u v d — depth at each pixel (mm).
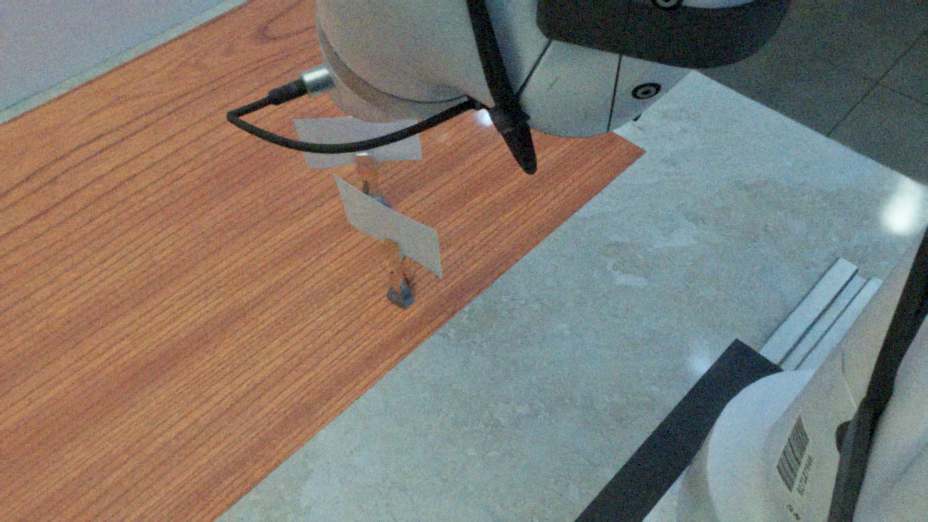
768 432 325
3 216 587
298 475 451
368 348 504
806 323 463
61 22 660
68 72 690
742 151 615
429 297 530
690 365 492
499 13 194
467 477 447
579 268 544
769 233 560
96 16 679
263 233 570
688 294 527
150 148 632
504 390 483
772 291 527
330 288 537
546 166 609
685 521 357
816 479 267
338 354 502
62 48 673
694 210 576
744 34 176
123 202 594
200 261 555
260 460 456
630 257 549
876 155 1739
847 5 2108
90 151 631
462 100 272
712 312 517
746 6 170
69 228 578
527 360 497
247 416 475
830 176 595
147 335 515
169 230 574
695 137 627
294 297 532
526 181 599
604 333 508
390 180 603
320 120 507
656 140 626
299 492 444
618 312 519
